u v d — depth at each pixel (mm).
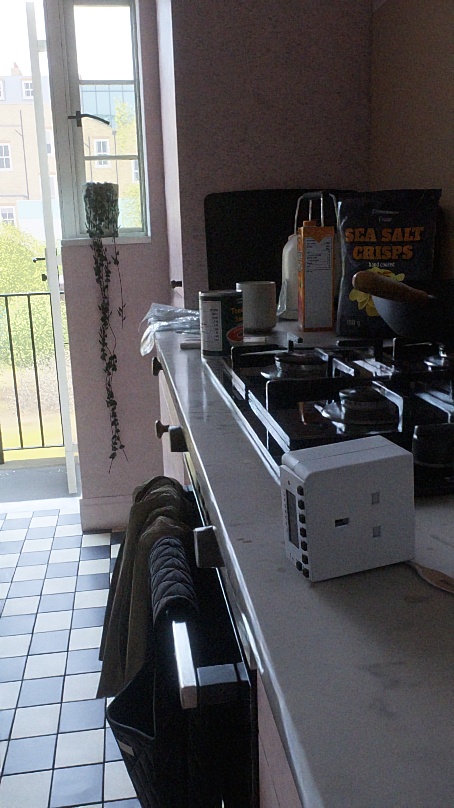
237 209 1840
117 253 2407
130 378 2525
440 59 1427
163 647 719
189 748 762
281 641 346
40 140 2619
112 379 2515
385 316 968
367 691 306
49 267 2734
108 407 2522
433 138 1485
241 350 948
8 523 2714
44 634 1941
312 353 971
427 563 422
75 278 2411
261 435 673
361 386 765
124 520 2638
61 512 2808
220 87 1770
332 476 389
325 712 293
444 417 715
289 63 1781
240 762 618
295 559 420
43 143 2624
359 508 399
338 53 1794
